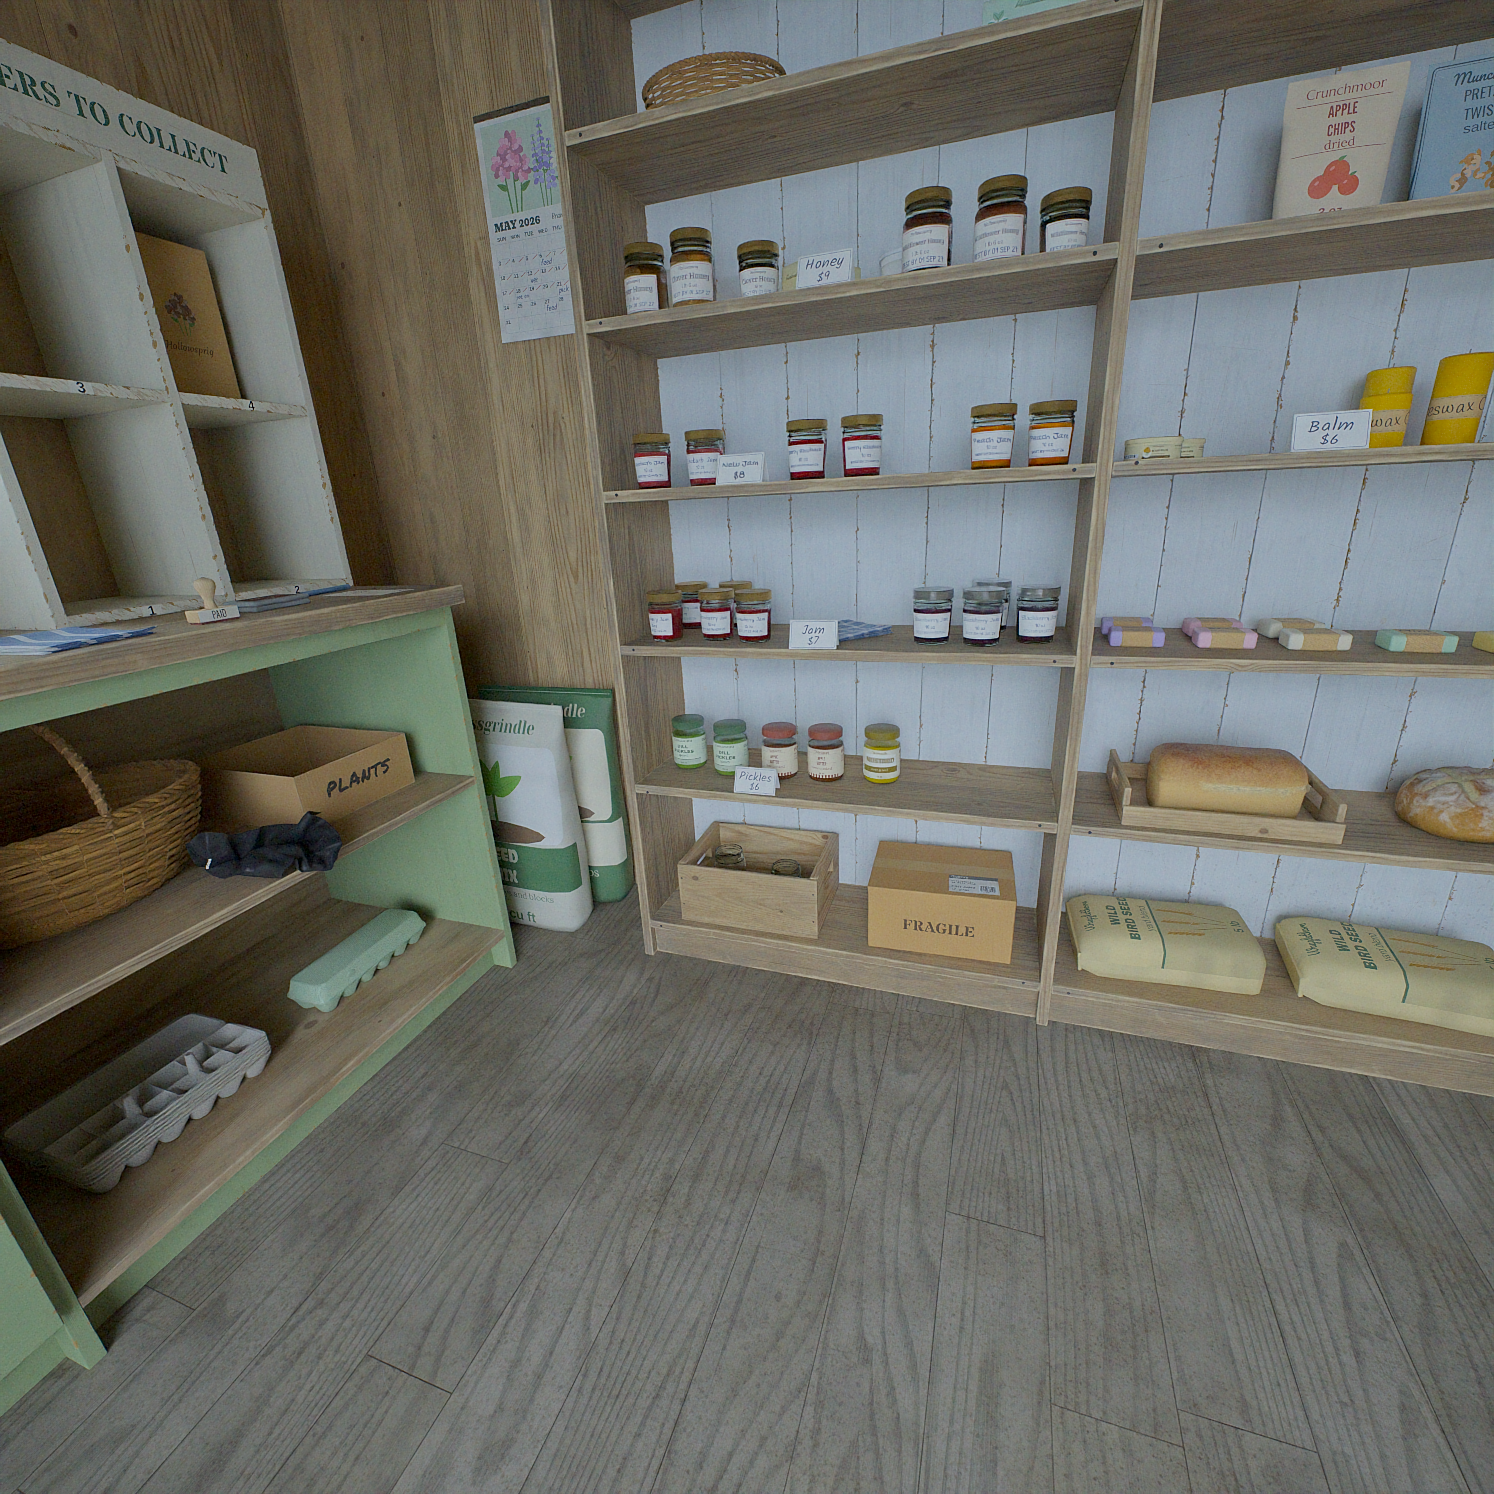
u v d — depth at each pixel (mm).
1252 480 1251
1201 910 1439
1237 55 1009
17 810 1113
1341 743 1339
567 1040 1453
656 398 1537
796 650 1338
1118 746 1475
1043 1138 1178
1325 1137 1151
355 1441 828
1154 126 1138
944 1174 1125
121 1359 921
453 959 1556
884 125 1163
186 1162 1083
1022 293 1149
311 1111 1258
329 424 1753
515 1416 846
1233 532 1286
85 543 1292
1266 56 1013
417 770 1580
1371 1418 801
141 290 1100
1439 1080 1227
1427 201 868
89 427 1231
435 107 1516
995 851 1610
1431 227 914
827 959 1574
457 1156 1200
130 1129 1088
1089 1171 1117
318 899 1800
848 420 1215
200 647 955
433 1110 1296
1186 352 1222
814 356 1421
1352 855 1139
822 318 1249
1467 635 1188
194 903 1061
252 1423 849
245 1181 1149
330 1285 1003
